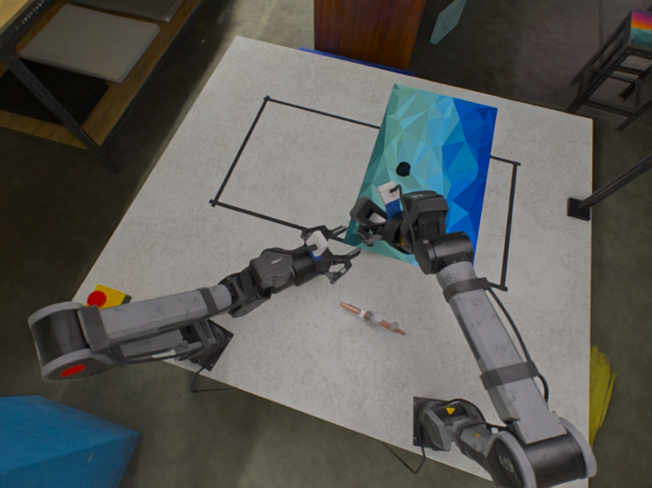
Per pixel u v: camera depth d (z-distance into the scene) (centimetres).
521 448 36.7
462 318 46.0
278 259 61.7
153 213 96.1
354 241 93.1
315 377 79.5
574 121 110.3
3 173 204.3
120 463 140.3
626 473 146.9
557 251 92.4
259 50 122.1
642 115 225.7
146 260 90.5
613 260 185.3
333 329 83.9
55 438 115.5
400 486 144.4
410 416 76.5
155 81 234.5
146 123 220.0
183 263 90.3
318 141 106.4
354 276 89.2
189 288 87.6
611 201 199.8
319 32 172.5
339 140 106.6
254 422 153.5
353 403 77.4
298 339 82.9
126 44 215.5
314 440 150.9
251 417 154.2
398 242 64.9
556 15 264.8
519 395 39.5
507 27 258.9
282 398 77.7
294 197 98.4
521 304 86.6
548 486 36.1
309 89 114.9
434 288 88.1
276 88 115.0
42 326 42.3
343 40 172.6
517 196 99.1
